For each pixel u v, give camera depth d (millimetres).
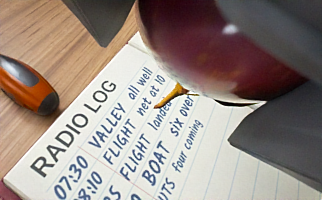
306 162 54
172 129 176
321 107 61
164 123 178
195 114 187
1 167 155
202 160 164
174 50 80
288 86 75
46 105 166
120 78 199
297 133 62
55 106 172
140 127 173
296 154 58
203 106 193
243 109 197
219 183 155
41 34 238
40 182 141
